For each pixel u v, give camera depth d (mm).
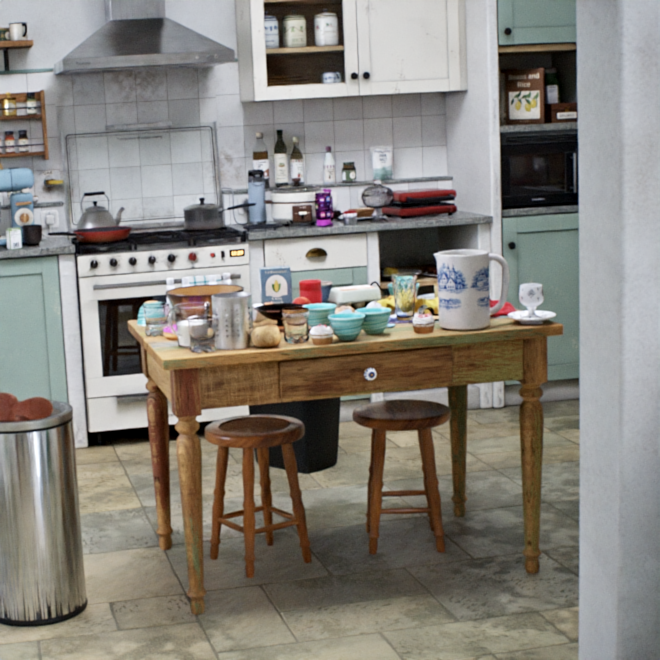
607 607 2182
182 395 3704
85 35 6103
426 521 4564
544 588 3873
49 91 6110
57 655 3601
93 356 5746
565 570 4009
